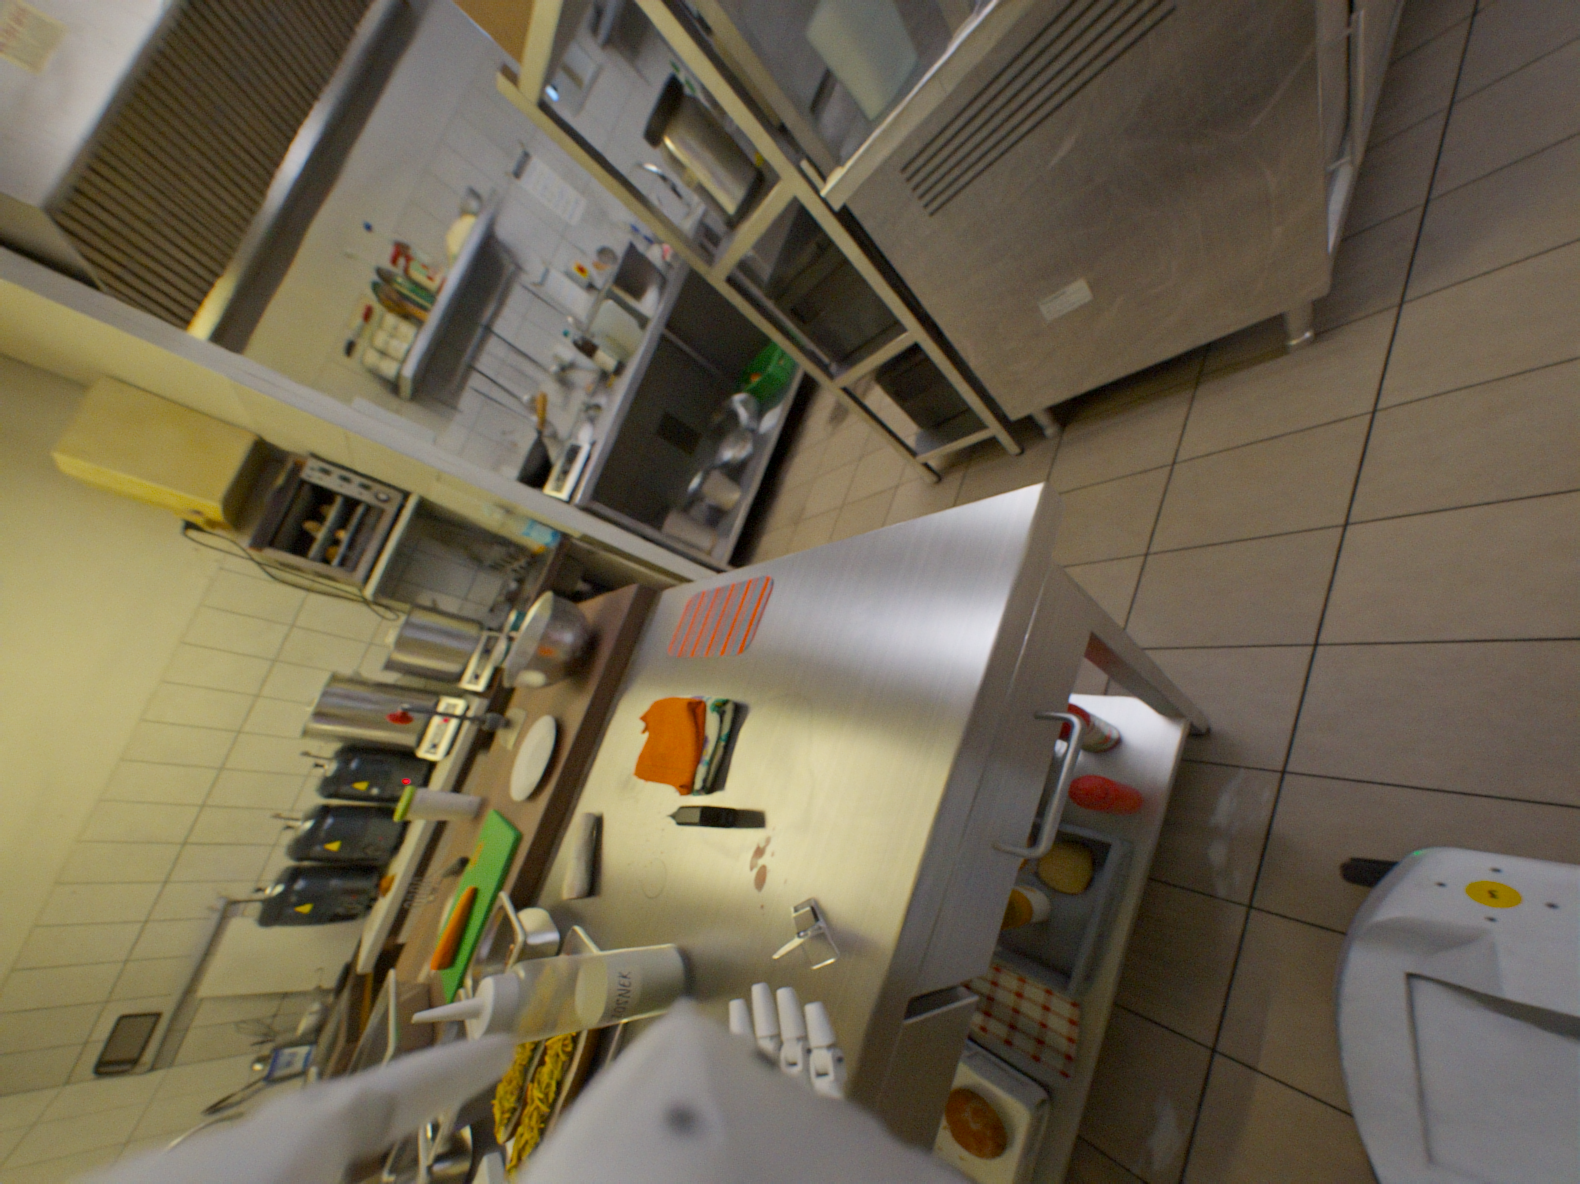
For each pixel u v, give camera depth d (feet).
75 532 5.385
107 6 3.414
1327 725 2.668
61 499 5.299
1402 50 3.553
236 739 6.360
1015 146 2.563
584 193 7.889
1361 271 3.273
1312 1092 2.296
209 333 5.560
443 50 6.644
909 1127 1.171
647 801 2.038
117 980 6.027
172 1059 6.413
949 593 1.226
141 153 4.853
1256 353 3.581
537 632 3.189
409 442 5.329
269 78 5.435
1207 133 2.369
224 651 6.184
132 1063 6.134
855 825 1.195
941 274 3.292
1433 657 2.475
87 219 4.698
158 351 4.283
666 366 9.092
